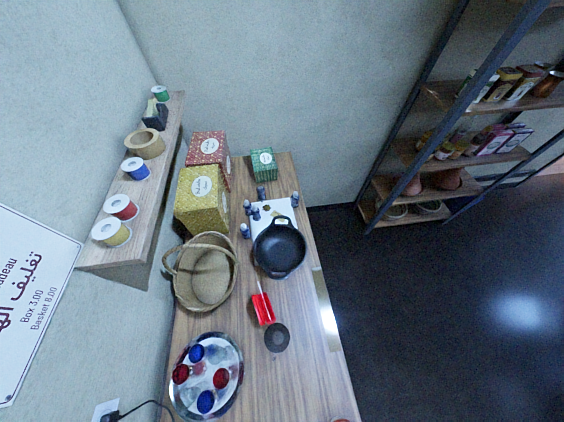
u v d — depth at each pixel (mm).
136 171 580
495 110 973
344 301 1671
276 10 825
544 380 1377
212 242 932
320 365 718
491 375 1394
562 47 1113
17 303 349
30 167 398
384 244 1961
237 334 774
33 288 375
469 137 1457
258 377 700
